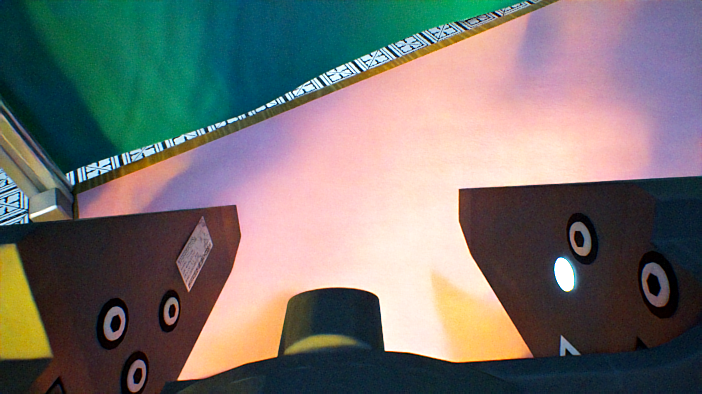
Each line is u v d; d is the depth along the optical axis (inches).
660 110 12.16
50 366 2.75
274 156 13.16
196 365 9.47
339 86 14.89
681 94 12.42
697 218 2.51
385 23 15.43
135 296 3.60
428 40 77.86
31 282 2.64
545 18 15.60
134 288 3.59
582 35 14.71
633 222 2.70
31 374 2.66
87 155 13.95
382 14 15.18
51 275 2.81
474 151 12.17
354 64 76.49
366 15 14.94
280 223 11.55
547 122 12.47
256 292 10.37
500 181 11.40
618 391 2.21
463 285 9.76
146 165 13.75
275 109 14.60
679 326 2.37
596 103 12.66
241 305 10.21
